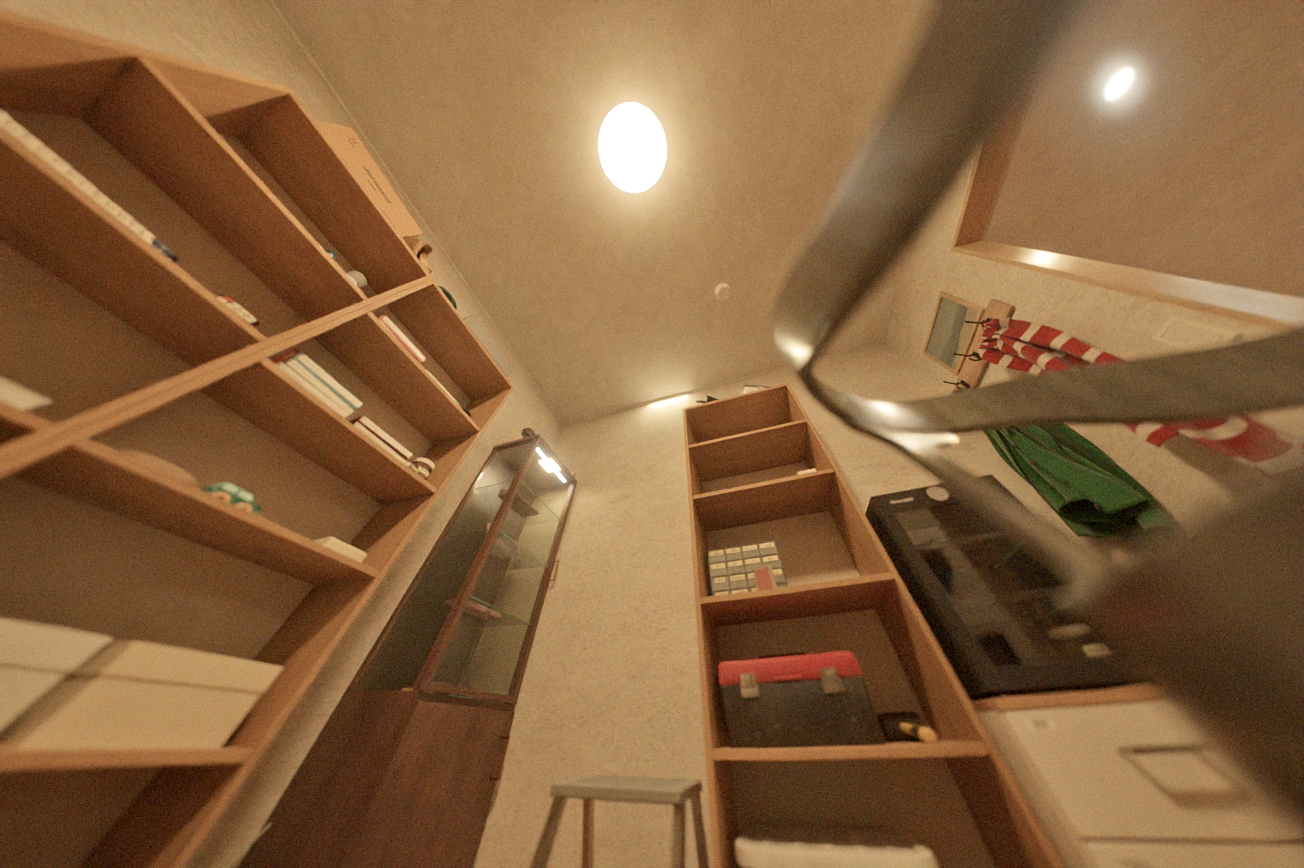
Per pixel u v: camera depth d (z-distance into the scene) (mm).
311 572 761
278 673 594
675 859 499
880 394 1655
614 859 723
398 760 682
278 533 616
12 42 447
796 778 733
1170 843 375
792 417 1549
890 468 1307
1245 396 314
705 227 1552
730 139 1307
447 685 844
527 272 1699
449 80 1166
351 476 940
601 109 1238
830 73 1158
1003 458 1127
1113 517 829
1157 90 1153
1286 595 70
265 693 603
